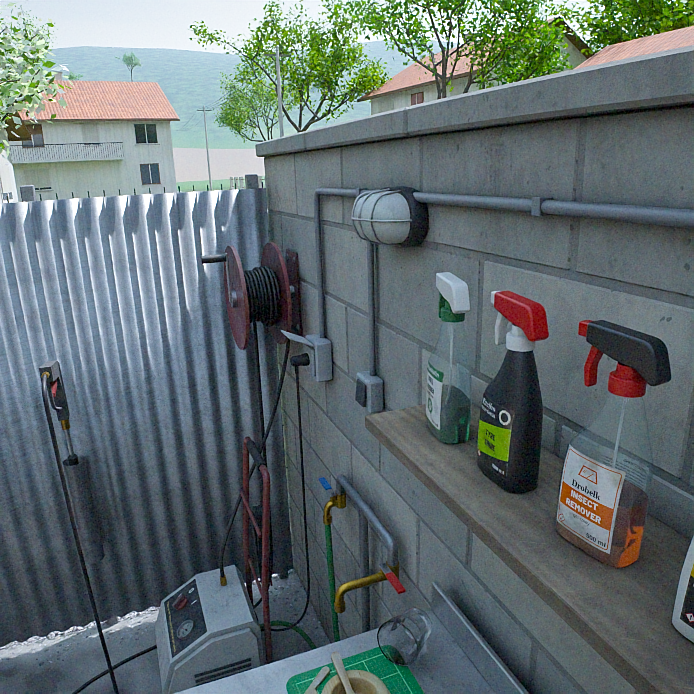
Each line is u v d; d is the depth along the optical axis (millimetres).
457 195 911
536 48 19522
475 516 662
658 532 616
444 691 970
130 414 2052
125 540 2170
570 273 729
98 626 1793
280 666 1034
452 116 874
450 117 879
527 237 793
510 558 599
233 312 1932
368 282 1288
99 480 2076
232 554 2373
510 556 599
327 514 1663
